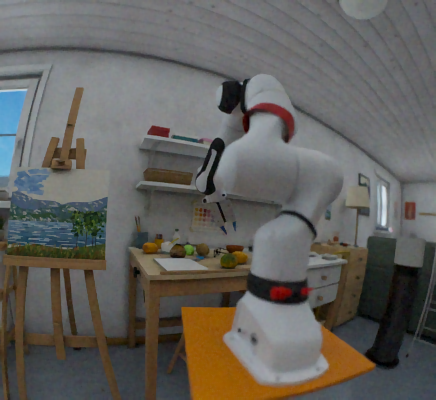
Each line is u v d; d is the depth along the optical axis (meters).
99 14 0.874
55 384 0.891
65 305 1.317
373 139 1.965
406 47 0.539
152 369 0.811
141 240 1.359
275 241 0.335
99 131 1.317
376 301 1.568
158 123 1.438
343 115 1.709
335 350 0.300
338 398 0.751
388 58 0.715
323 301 1.153
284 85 1.527
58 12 0.783
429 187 2.508
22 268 0.778
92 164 1.323
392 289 0.971
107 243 1.389
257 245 0.369
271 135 0.337
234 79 1.597
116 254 1.411
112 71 1.298
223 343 0.372
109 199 1.375
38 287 1.252
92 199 0.889
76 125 1.264
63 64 1.175
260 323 0.314
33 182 0.809
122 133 1.367
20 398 0.673
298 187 0.327
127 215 1.418
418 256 0.814
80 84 1.238
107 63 1.278
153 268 0.871
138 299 1.476
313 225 0.326
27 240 0.782
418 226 2.822
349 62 0.952
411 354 0.849
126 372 1.131
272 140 0.332
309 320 0.289
